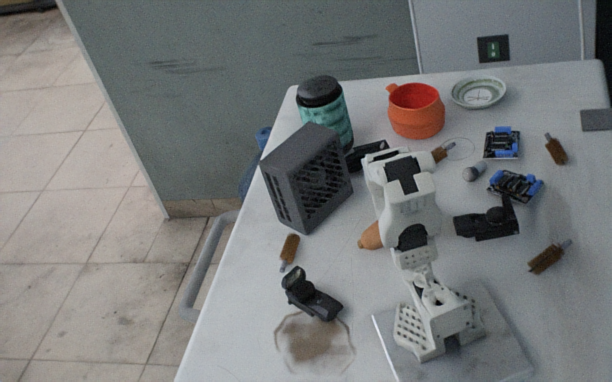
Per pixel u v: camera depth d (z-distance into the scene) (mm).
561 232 968
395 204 722
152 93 2205
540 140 1120
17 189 2961
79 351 2189
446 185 1092
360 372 873
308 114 1144
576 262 923
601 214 975
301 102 1147
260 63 2049
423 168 740
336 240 1056
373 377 863
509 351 826
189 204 2515
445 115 1226
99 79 2207
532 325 867
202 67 2100
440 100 1176
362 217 1081
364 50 1952
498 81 1231
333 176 1074
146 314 2242
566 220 982
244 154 2301
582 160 1064
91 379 2093
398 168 739
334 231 1072
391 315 905
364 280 984
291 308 976
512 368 808
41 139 3229
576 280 902
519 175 1053
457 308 788
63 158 3062
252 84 2106
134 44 2093
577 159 1068
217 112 2205
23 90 3653
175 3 1971
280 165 1017
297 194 1028
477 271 950
